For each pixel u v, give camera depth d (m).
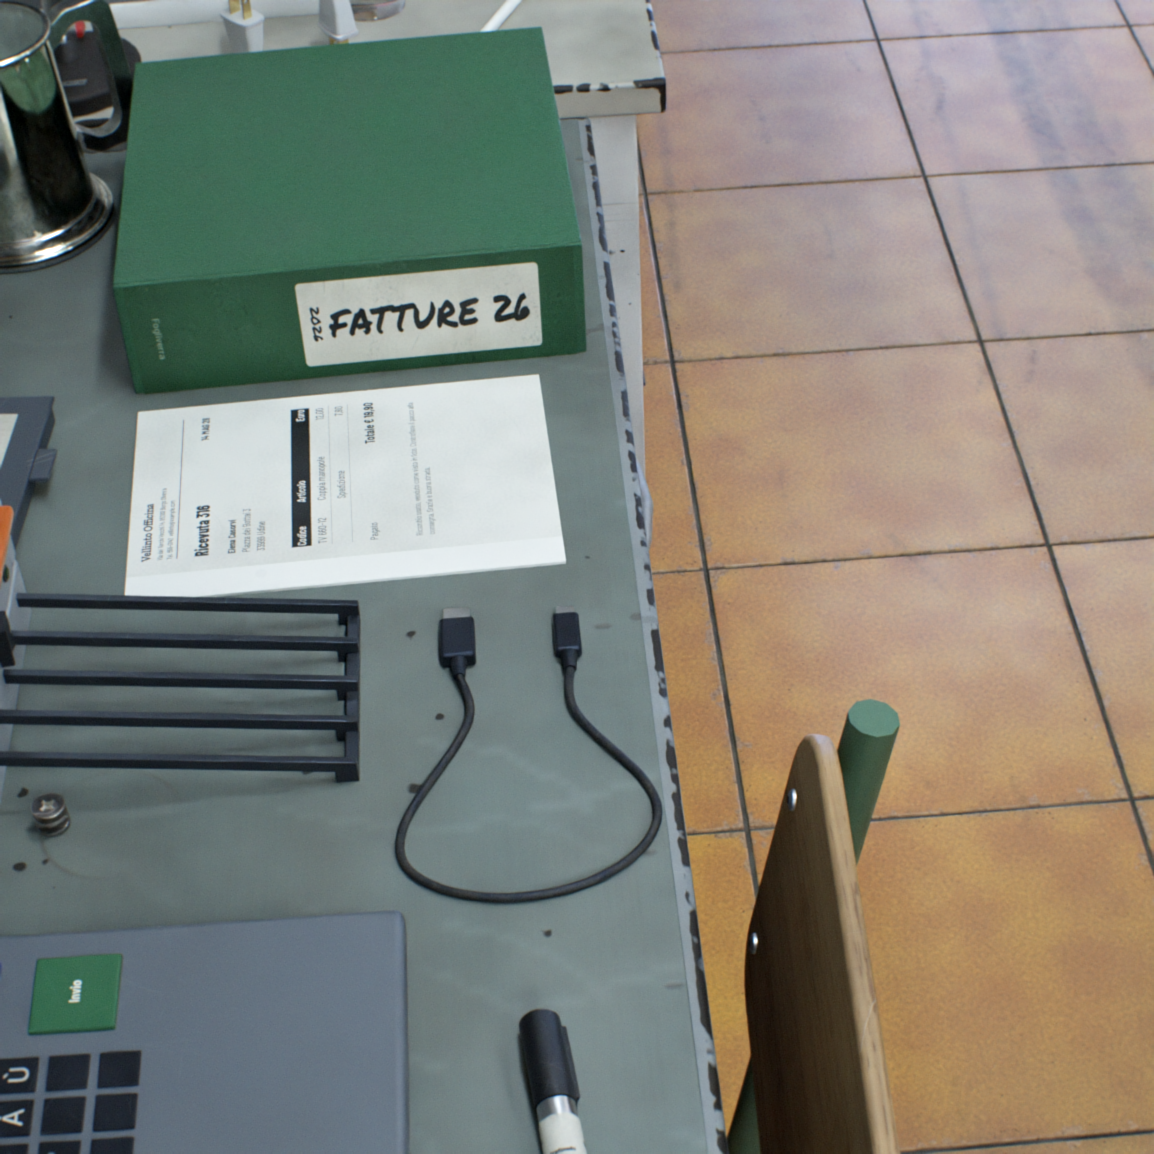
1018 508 2.208
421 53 1.288
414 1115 0.839
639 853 0.925
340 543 1.078
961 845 1.893
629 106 1.399
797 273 2.518
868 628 2.092
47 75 1.222
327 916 0.885
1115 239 2.545
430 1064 0.856
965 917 1.836
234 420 1.152
